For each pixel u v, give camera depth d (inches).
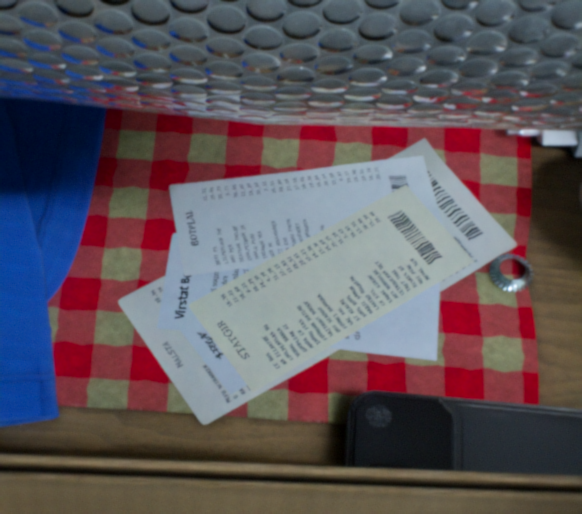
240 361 25.68
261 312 26.24
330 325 26.19
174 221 27.38
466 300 26.80
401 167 28.38
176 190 27.74
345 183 28.04
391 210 27.73
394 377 25.78
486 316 26.63
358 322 26.27
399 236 27.39
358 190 27.97
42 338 25.48
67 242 26.74
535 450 24.61
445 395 25.64
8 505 18.28
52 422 24.98
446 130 29.05
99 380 25.36
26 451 24.64
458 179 28.34
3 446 24.67
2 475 17.58
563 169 28.85
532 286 27.22
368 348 26.04
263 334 25.99
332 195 27.88
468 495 17.86
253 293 26.46
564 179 28.71
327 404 25.38
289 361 25.74
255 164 28.26
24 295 25.70
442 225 27.63
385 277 26.86
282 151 28.48
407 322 26.41
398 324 26.36
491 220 27.83
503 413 24.95
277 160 28.35
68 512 18.46
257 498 17.97
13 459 17.41
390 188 28.06
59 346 25.69
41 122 28.27
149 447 24.83
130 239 27.08
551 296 27.12
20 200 26.92
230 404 25.24
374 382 25.69
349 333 26.13
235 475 17.94
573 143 28.63
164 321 26.05
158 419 25.15
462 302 26.77
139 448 24.81
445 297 26.80
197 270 26.70
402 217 27.65
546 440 24.72
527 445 24.65
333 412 25.30
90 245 26.95
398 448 24.45
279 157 28.40
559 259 27.61
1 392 24.76
